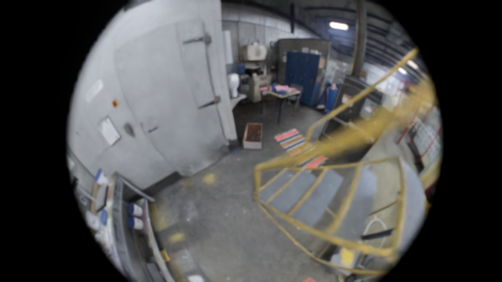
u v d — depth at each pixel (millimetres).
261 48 2583
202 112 1162
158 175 1162
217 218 1114
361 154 1353
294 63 2786
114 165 549
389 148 1693
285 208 798
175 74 721
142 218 715
